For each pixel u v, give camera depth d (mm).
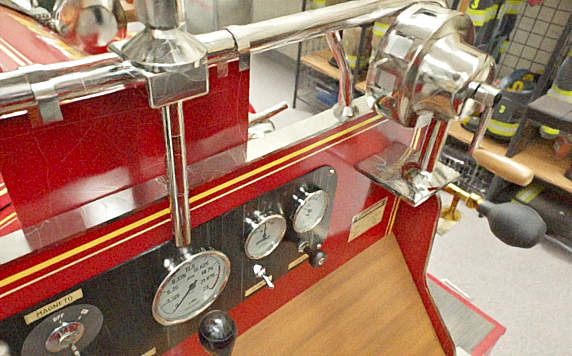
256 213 629
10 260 417
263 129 680
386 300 968
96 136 452
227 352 485
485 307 2438
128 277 525
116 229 483
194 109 515
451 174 744
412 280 1018
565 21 2784
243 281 694
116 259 504
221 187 560
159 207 508
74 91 380
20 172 421
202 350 722
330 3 3474
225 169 545
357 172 772
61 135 429
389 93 626
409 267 1020
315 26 529
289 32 506
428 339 1013
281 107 712
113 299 527
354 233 884
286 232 707
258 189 611
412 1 631
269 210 646
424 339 1006
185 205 490
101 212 472
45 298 468
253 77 4449
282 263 747
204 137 546
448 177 737
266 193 623
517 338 2305
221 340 471
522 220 836
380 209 910
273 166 608
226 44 459
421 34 588
